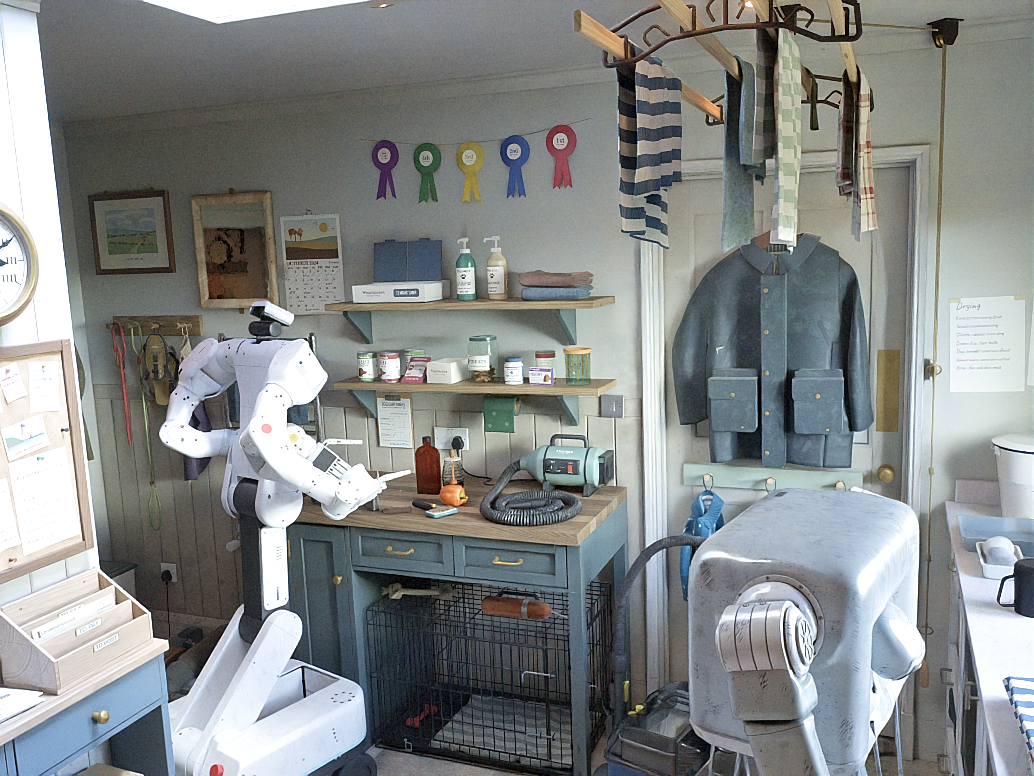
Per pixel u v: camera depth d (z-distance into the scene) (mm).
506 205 3375
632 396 3315
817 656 1162
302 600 3306
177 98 3538
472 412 3563
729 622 1127
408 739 3374
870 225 2220
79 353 4194
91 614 2094
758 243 3129
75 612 2057
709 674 1268
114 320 4123
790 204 1766
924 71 2809
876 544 1268
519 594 3272
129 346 4144
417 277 3457
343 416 3783
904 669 1286
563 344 3380
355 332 3698
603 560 3112
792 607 1121
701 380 3259
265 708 3083
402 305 3318
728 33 2773
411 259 3465
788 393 3121
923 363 2923
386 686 3449
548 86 3239
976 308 2859
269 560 2863
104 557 4354
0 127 1949
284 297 3796
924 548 3030
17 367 1982
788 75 1752
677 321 3312
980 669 1833
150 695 2136
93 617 2052
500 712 3531
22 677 1942
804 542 1264
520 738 3330
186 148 3858
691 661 1292
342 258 3666
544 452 3316
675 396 3359
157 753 2204
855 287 3013
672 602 3491
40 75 2037
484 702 3606
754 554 1242
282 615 2867
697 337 3247
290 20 2421
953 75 2782
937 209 2805
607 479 3259
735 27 1591
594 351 3340
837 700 1177
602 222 3253
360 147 3557
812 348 3062
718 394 3118
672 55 3041
